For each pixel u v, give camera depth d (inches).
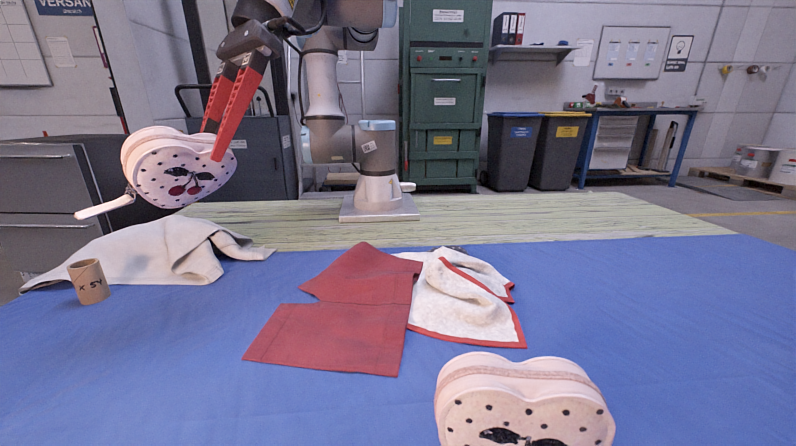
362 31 21.08
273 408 10.63
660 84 158.84
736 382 11.59
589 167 145.81
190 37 92.29
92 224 62.27
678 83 159.38
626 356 12.81
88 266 15.83
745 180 148.77
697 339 13.74
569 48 139.18
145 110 86.34
